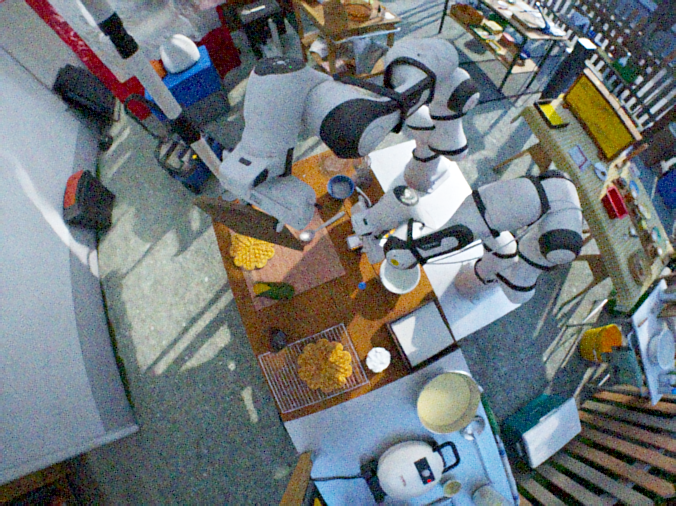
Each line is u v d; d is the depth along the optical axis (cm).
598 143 117.1
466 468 77.2
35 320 112.4
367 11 147.6
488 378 163.9
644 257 97.3
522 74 230.7
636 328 96.3
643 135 183.1
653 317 96.0
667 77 145.0
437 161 102.8
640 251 102.9
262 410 167.3
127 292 192.2
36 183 138.3
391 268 96.8
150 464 155.2
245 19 169.5
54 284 140.3
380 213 77.1
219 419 166.1
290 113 36.4
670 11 130.8
